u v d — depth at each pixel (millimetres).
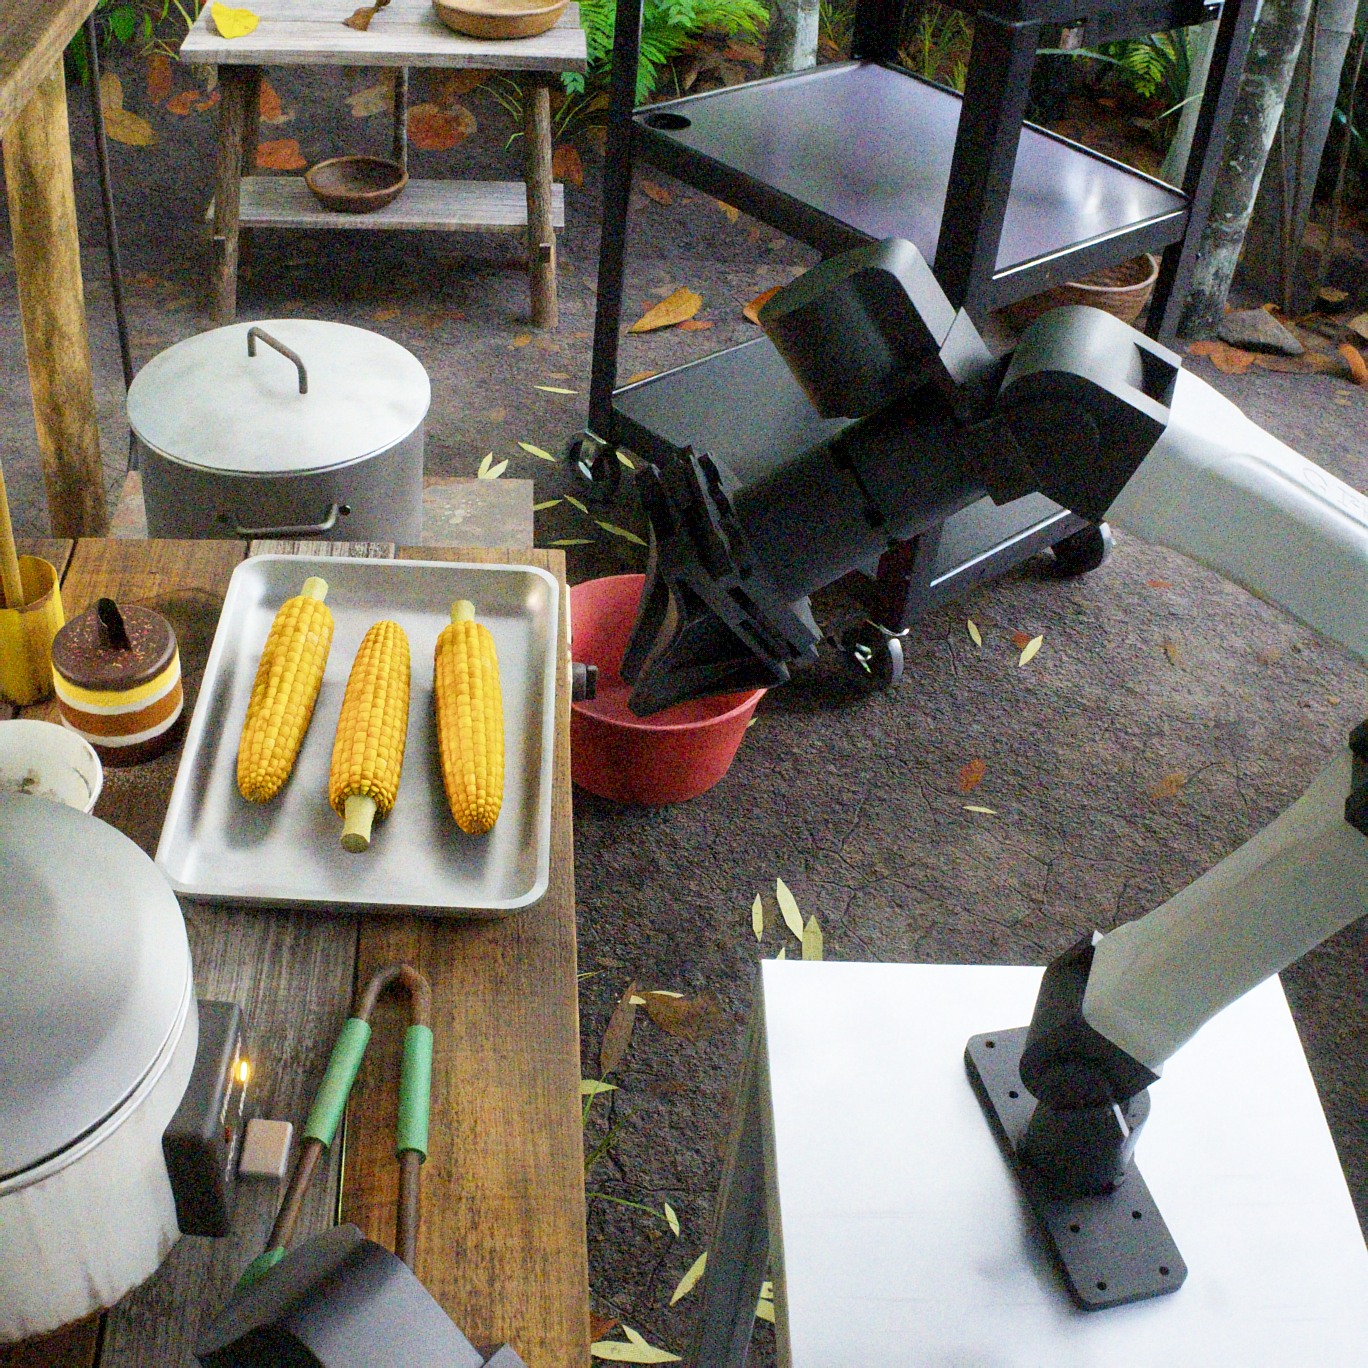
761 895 2229
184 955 813
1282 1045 1092
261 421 1580
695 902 2211
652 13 3649
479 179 3651
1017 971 1129
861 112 2569
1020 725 2534
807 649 798
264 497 1568
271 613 1291
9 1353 814
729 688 828
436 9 3021
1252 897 821
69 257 2020
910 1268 948
